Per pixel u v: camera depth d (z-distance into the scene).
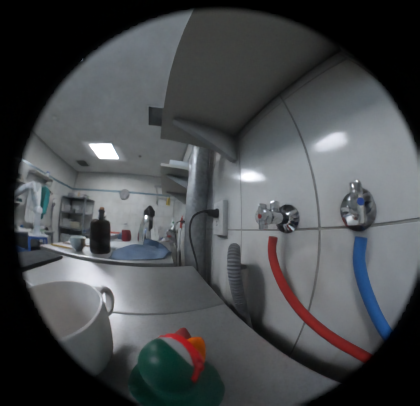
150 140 1.565
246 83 0.157
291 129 0.166
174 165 0.578
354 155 0.076
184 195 1.063
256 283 0.232
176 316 0.127
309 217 0.147
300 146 0.155
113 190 2.385
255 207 0.263
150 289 0.192
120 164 2.082
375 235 0.056
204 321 0.124
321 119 0.107
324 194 0.125
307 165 0.148
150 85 0.621
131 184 2.663
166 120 0.265
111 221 2.307
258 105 0.219
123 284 0.177
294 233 0.169
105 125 0.902
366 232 0.068
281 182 0.199
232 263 0.178
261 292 0.213
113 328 0.061
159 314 0.125
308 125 0.132
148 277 0.247
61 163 0.942
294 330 0.118
